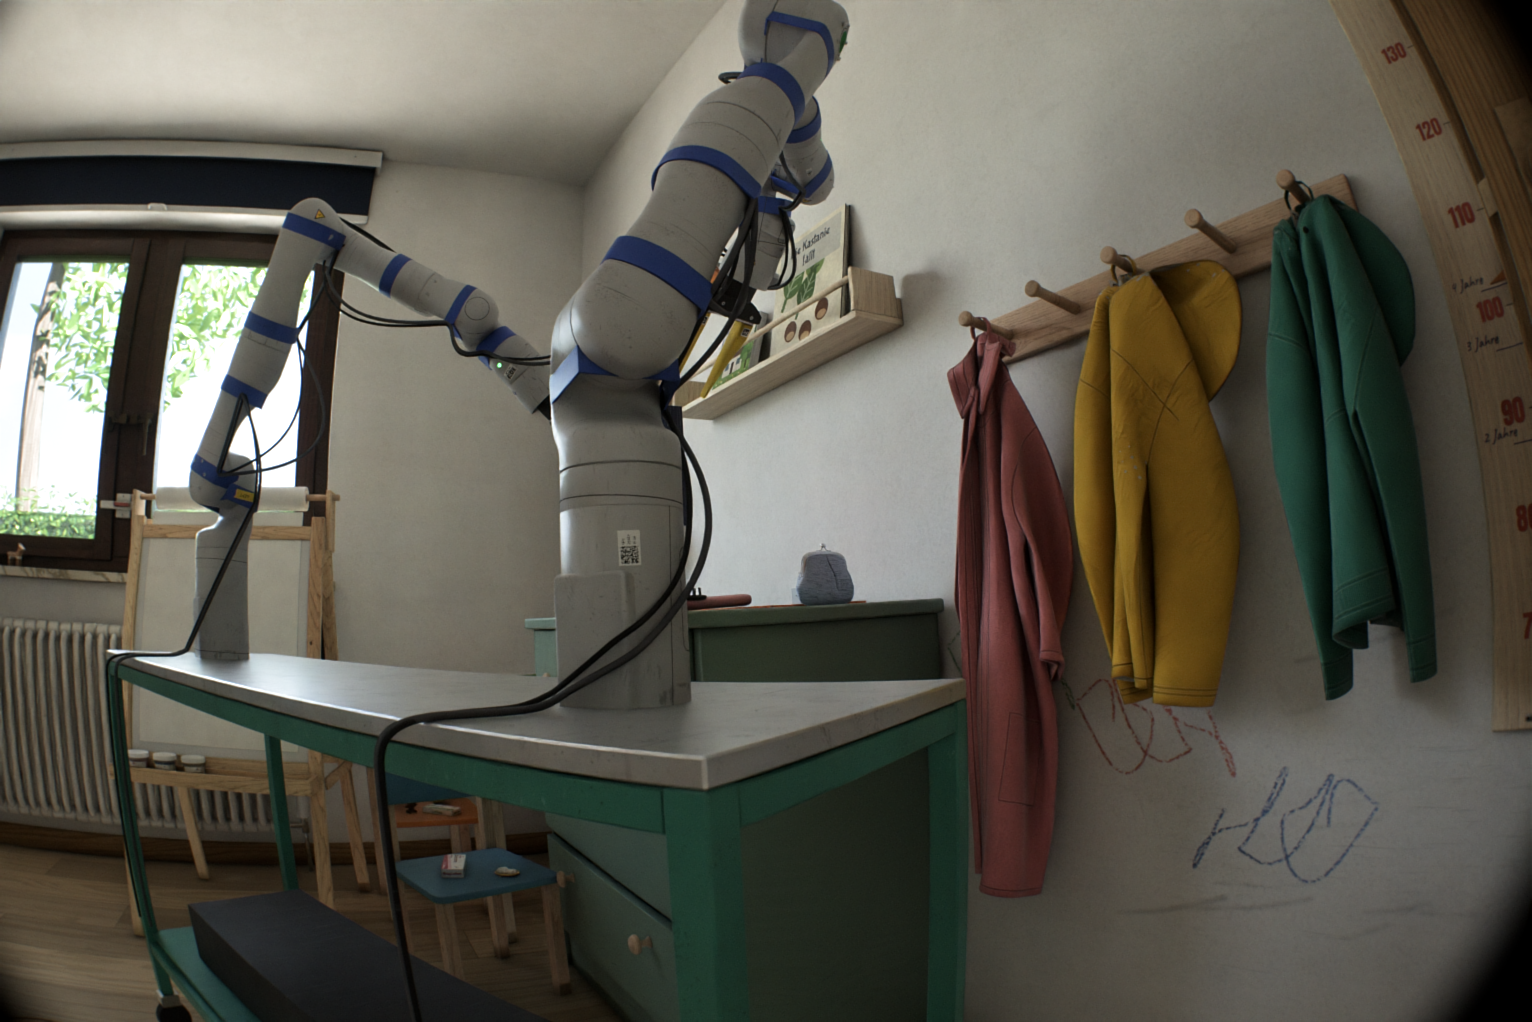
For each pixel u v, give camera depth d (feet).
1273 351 2.181
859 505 4.680
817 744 1.372
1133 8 2.868
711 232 2.054
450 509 8.389
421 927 5.620
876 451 4.560
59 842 5.470
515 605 8.564
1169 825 2.711
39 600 5.923
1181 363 2.576
